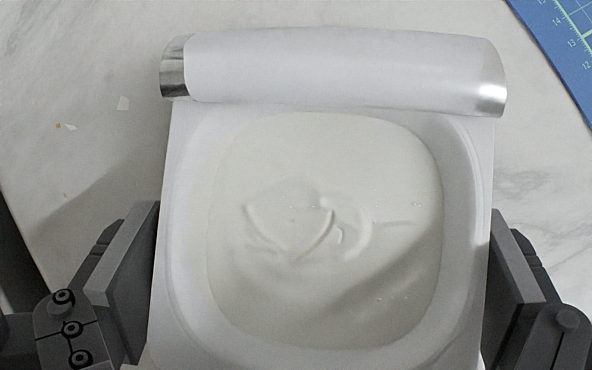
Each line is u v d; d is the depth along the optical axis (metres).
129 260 0.091
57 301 0.075
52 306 0.074
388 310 0.107
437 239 0.108
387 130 0.113
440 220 0.109
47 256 0.154
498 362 0.086
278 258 0.110
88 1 0.166
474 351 0.092
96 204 0.154
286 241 0.111
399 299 0.107
